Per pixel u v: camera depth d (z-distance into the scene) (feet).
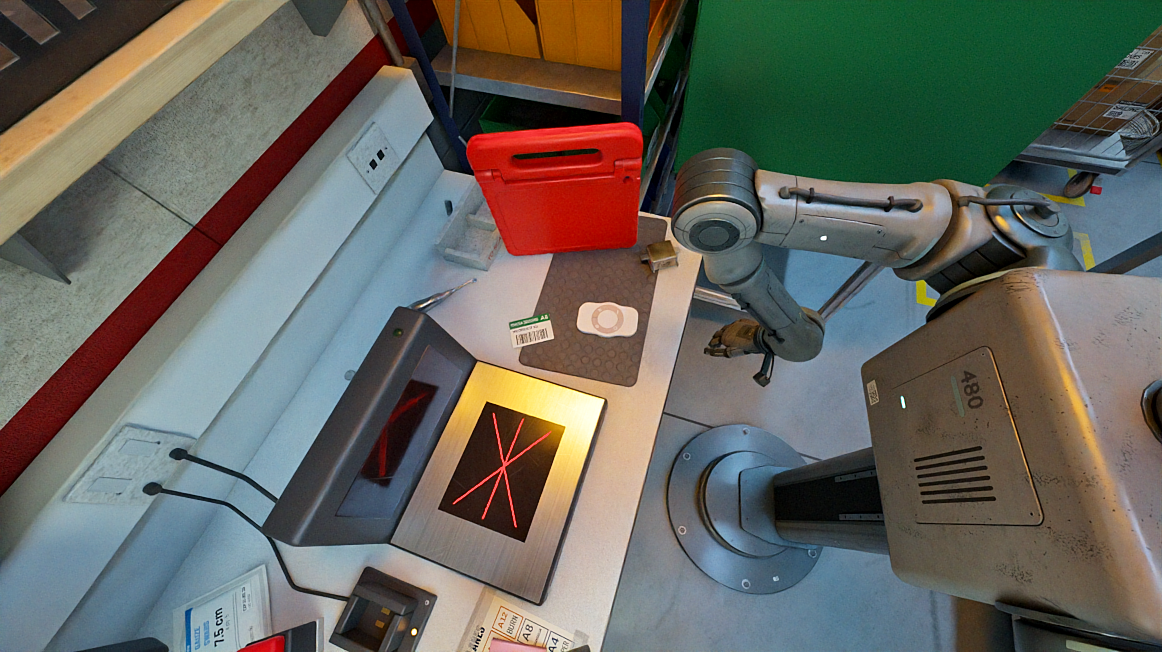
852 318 5.583
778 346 2.159
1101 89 5.499
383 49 2.375
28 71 0.671
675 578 4.332
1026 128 2.297
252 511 2.057
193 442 1.728
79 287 1.433
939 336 1.293
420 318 1.761
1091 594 0.812
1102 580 0.796
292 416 2.272
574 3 2.204
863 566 4.298
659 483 4.761
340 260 2.387
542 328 2.422
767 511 4.116
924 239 1.251
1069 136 5.991
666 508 4.638
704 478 4.456
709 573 4.207
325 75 2.083
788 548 4.272
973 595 1.095
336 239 2.172
